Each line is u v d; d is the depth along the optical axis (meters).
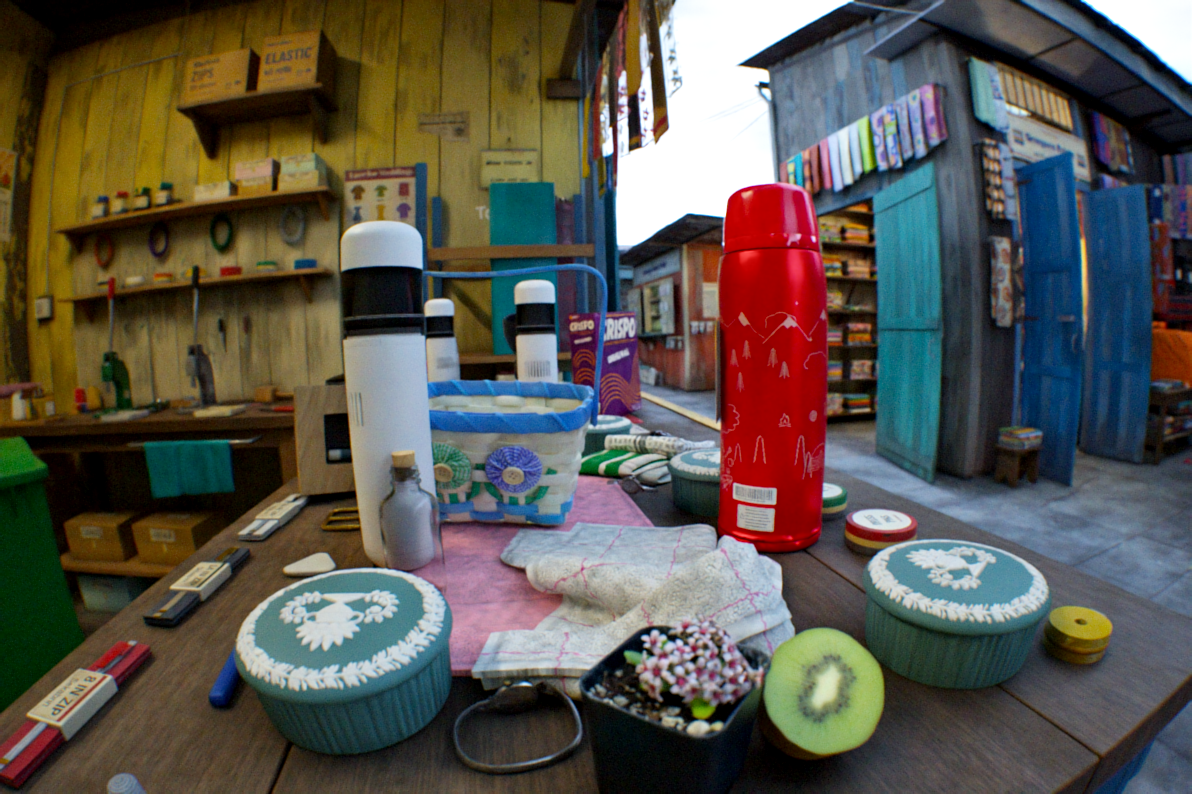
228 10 1.790
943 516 0.442
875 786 0.162
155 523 1.623
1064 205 2.573
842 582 0.342
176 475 1.439
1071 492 2.596
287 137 1.937
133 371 1.889
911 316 3.337
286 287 1.995
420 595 0.247
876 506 0.489
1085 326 3.605
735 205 0.399
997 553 0.256
